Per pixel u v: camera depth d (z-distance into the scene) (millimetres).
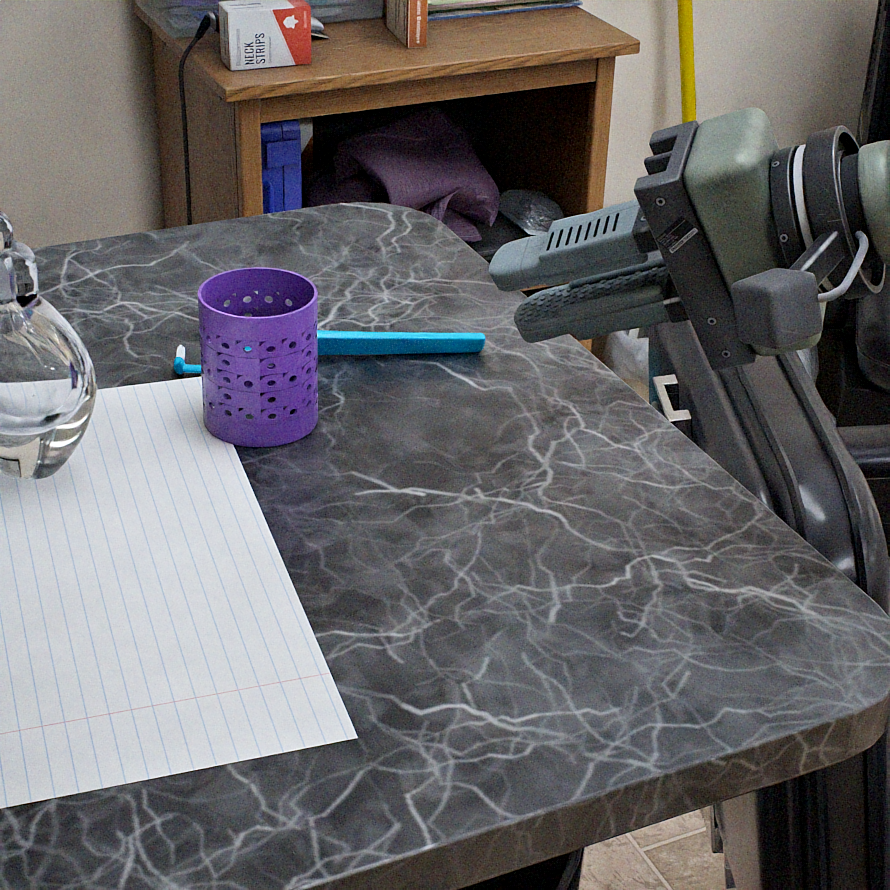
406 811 582
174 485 762
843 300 2232
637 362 2318
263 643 662
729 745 618
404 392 847
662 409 1067
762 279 598
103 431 802
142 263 973
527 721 626
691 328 1141
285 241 1007
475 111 2425
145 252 986
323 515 745
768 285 589
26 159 2221
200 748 607
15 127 2193
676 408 1101
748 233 655
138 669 645
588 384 861
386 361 876
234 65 1913
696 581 710
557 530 741
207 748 607
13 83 2164
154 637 663
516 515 750
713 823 1188
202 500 752
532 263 708
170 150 2219
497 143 2424
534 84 2066
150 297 933
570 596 697
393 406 834
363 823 576
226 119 1957
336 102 1958
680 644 671
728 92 2681
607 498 765
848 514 948
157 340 888
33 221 2268
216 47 1992
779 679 654
